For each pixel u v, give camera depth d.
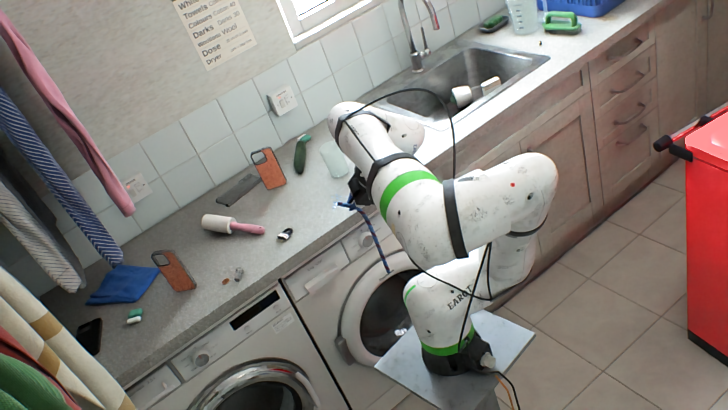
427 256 1.007
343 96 2.411
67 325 1.848
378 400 2.267
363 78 2.433
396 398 2.321
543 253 2.512
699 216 1.804
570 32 2.310
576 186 2.489
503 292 1.385
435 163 1.949
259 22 2.125
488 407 1.622
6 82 1.773
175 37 1.988
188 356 1.734
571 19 2.256
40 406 0.855
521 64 2.304
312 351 1.996
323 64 2.313
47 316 1.314
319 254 1.874
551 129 2.265
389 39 2.436
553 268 2.651
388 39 2.433
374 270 1.986
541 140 2.256
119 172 2.036
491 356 1.418
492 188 1.010
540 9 2.551
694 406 1.990
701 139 1.696
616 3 2.355
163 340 1.651
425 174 1.096
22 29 1.749
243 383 1.823
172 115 2.072
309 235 1.819
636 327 2.290
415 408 2.316
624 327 2.307
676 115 2.713
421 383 1.479
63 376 1.289
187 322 1.679
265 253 1.818
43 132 1.873
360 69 2.411
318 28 2.273
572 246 2.718
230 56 2.109
